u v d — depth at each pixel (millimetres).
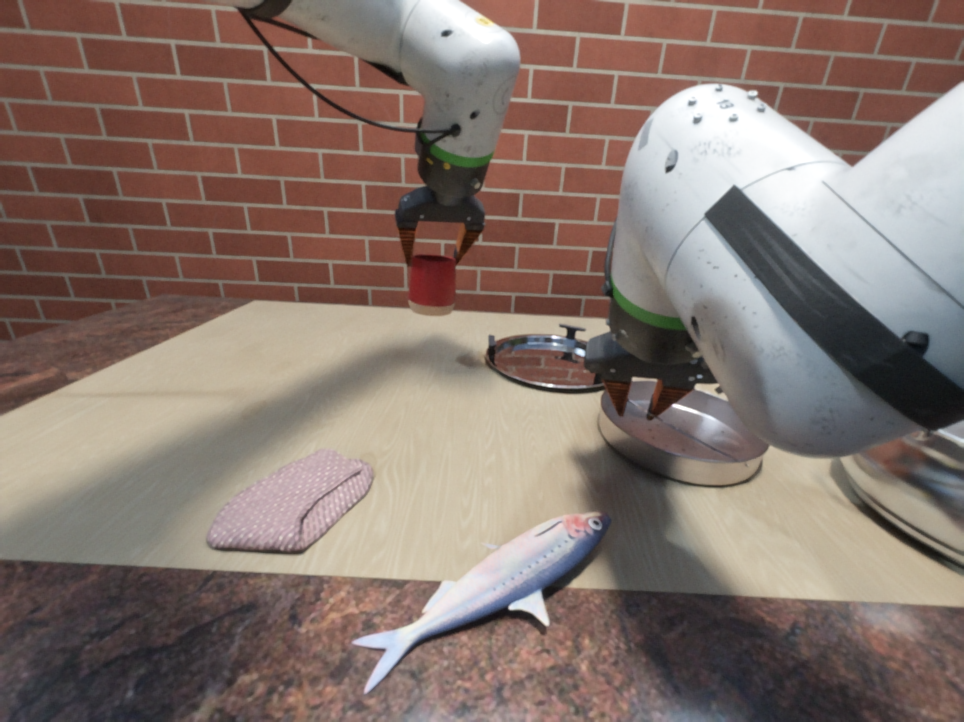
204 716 256
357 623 315
